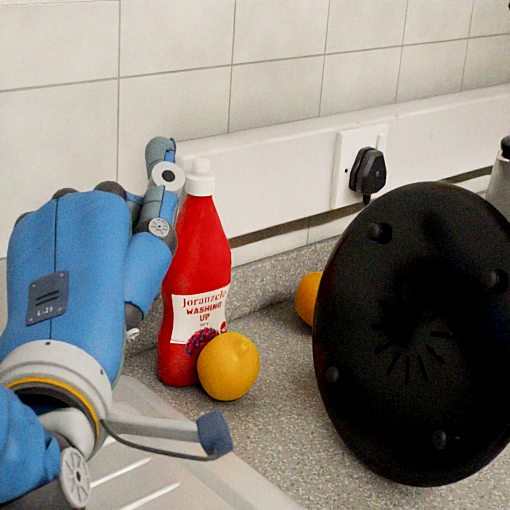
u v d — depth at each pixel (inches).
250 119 41.00
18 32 31.92
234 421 35.99
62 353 24.26
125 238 27.87
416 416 32.26
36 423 21.18
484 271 30.50
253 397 37.69
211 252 36.36
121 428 24.53
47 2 32.64
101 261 26.84
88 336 25.49
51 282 26.77
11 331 26.34
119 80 35.46
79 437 23.02
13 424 20.20
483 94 51.42
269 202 40.90
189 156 36.83
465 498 32.75
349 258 35.31
